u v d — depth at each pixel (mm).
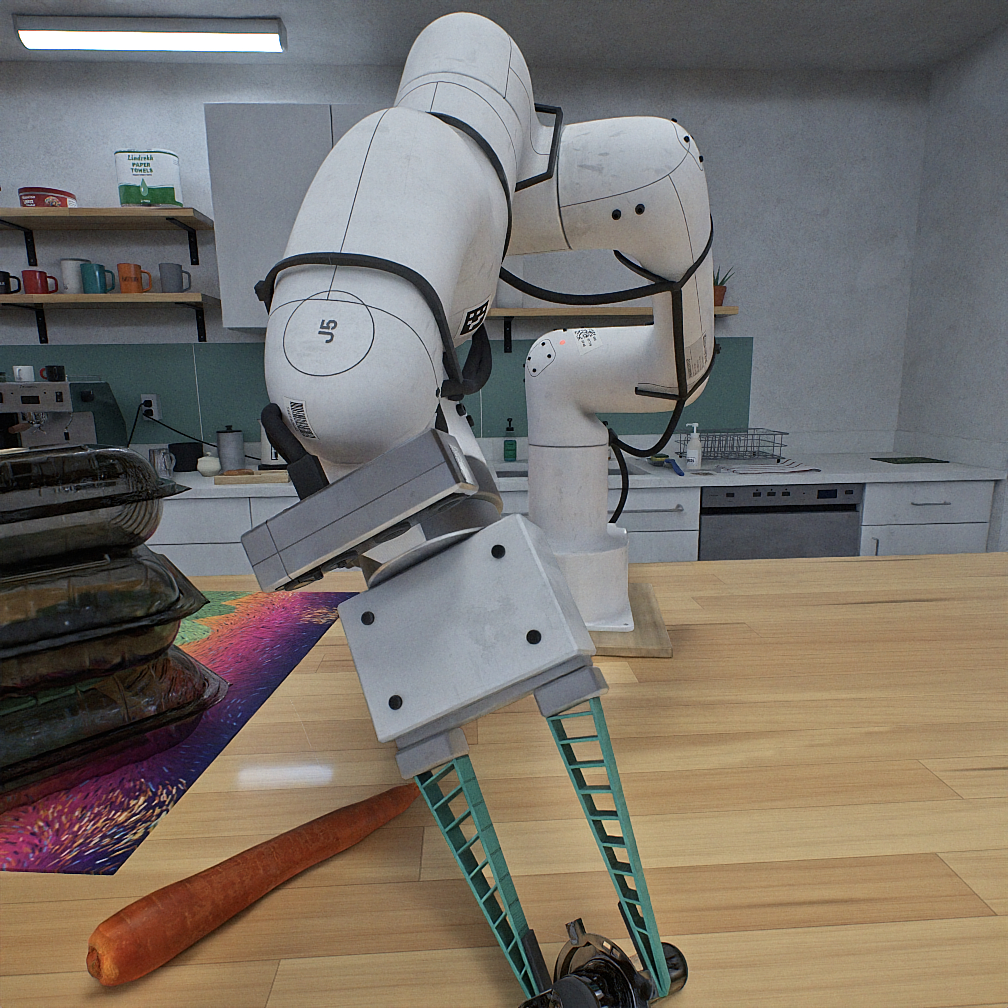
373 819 364
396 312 262
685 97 2761
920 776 417
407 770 286
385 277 264
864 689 533
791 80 2772
